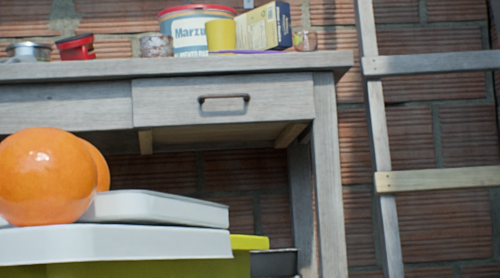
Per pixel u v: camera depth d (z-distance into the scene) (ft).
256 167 9.335
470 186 7.756
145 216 2.642
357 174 9.400
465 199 9.463
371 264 9.309
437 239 9.402
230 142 9.150
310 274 8.984
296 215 9.038
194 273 2.952
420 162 9.467
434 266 9.380
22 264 2.388
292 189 9.064
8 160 2.403
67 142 2.448
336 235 7.608
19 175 2.384
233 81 7.648
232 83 7.645
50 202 2.397
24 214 2.410
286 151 9.268
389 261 7.561
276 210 9.291
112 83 7.629
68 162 2.417
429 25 9.662
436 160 9.504
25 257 2.318
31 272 2.381
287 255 7.968
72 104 7.583
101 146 9.044
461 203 9.460
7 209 2.418
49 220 2.428
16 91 7.558
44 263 2.372
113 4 9.400
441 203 9.445
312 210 9.057
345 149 9.420
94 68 7.472
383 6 9.624
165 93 7.591
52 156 2.402
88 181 2.457
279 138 8.781
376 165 7.860
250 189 9.305
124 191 2.611
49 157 2.399
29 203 2.392
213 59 7.558
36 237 2.316
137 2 9.427
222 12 8.673
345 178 9.397
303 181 9.081
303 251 9.003
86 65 7.470
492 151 9.546
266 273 7.952
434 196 9.441
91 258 2.329
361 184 9.416
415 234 9.384
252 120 7.624
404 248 9.356
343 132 9.439
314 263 8.999
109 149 9.047
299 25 9.538
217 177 9.284
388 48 9.579
